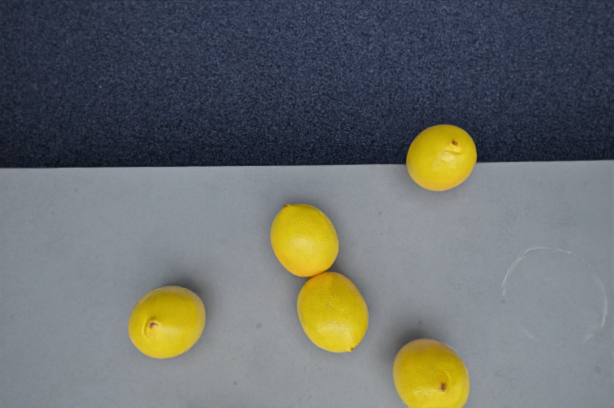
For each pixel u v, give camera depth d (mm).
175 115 965
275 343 410
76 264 427
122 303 419
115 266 427
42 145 952
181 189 443
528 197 439
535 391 399
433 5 1021
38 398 402
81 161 943
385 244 429
